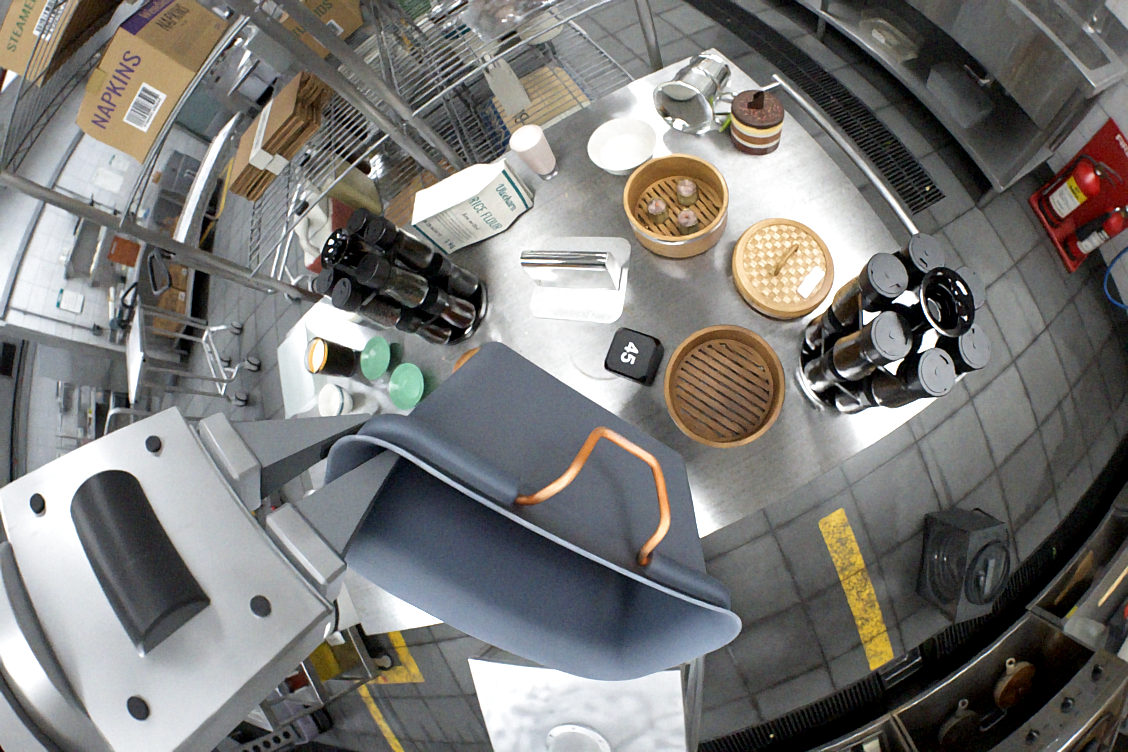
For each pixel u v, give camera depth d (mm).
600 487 197
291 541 92
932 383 232
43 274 1066
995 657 596
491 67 803
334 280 445
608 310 581
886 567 991
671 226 563
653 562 157
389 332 712
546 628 216
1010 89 538
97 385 1892
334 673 1334
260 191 707
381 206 1055
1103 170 435
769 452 486
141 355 1228
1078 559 534
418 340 685
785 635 1059
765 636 1080
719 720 1051
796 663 1021
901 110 1168
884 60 1032
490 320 643
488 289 655
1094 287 734
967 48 600
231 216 2827
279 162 674
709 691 1091
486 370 219
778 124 476
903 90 1168
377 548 195
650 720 499
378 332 722
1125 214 393
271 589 74
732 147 565
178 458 77
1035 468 815
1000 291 963
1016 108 785
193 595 52
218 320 2513
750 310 522
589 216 620
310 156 857
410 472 240
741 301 528
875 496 1053
